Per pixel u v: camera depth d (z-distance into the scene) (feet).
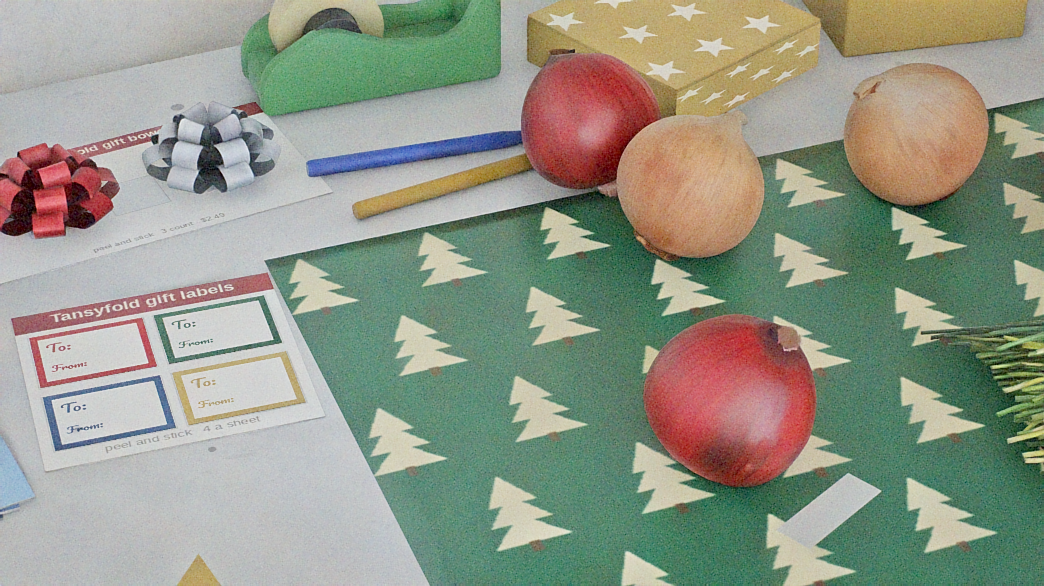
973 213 3.974
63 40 4.426
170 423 3.472
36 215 3.853
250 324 3.692
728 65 4.222
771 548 3.229
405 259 3.860
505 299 3.758
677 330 3.681
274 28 4.251
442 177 4.025
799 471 3.374
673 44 4.286
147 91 4.358
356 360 3.616
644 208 3.730
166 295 3.767
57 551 3.232
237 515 3.297
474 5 4.291
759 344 3.231
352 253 3.877
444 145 4.123
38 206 3.846
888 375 3.575
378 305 3.745
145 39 4.501
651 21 4.365
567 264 3.845
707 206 3.693
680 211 3.698
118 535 3.261
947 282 3.794
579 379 3.570
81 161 3.940
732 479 3.258
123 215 3.977
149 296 3.765
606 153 3.889
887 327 3.685
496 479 3.362
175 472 3.381
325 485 3.353
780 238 3.910
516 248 3.887
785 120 4.252
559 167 3.917
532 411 3.501
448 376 3.578
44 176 3.862
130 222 3.958
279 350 3.634
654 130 3.753
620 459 3.400
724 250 3.790
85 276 3.823
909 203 3.934
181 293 3.772
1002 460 3.394
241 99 4.330
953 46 4.495
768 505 3.309
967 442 3.431
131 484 3.358
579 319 3.708
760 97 4.326
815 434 3.449
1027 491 3.333
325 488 3.348
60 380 3.566
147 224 3.952
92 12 4.420
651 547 3.232
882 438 3.440
